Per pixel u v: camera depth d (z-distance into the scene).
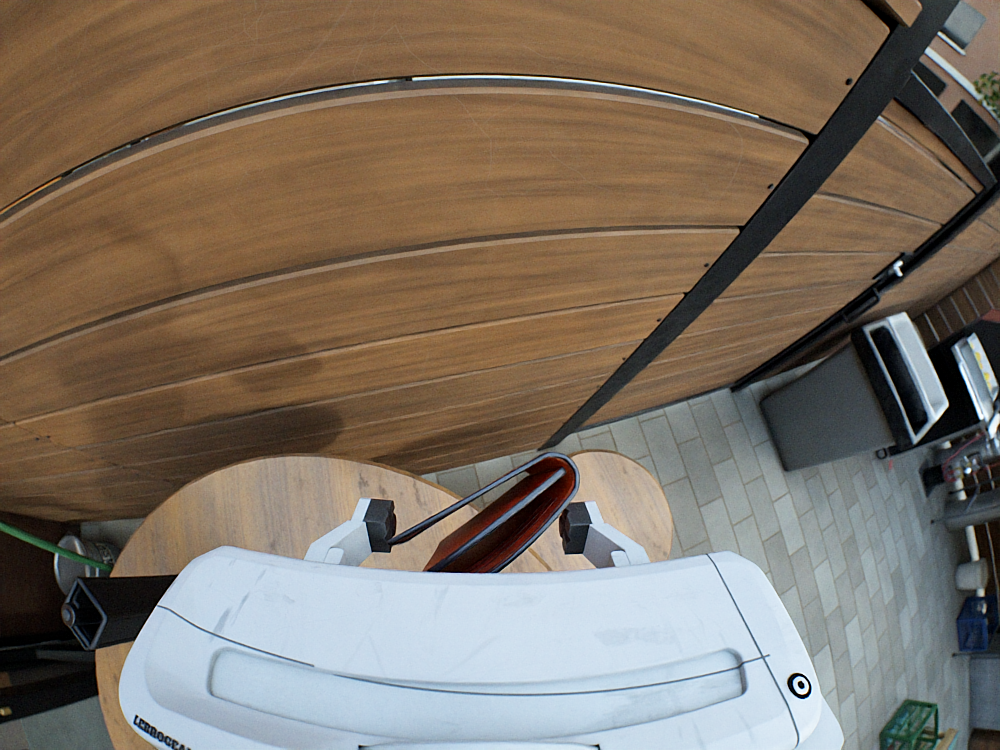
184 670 0.056
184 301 0.263
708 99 0.223
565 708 0.068
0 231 0.110
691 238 0.397
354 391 0.530
